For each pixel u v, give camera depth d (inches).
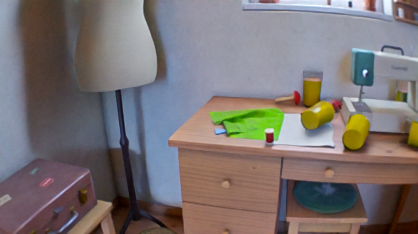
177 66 57.98
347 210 40.08
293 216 40.43
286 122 42.40
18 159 42.57
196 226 42.90
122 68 45.52
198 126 42.35
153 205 70.54
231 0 51.00
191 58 56.65
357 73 37.19
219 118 43.63
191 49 56.08
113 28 43.98
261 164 36.73
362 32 45.77
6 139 39.84
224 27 52.97
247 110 48.31
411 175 31.06
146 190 70.12
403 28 42.54
